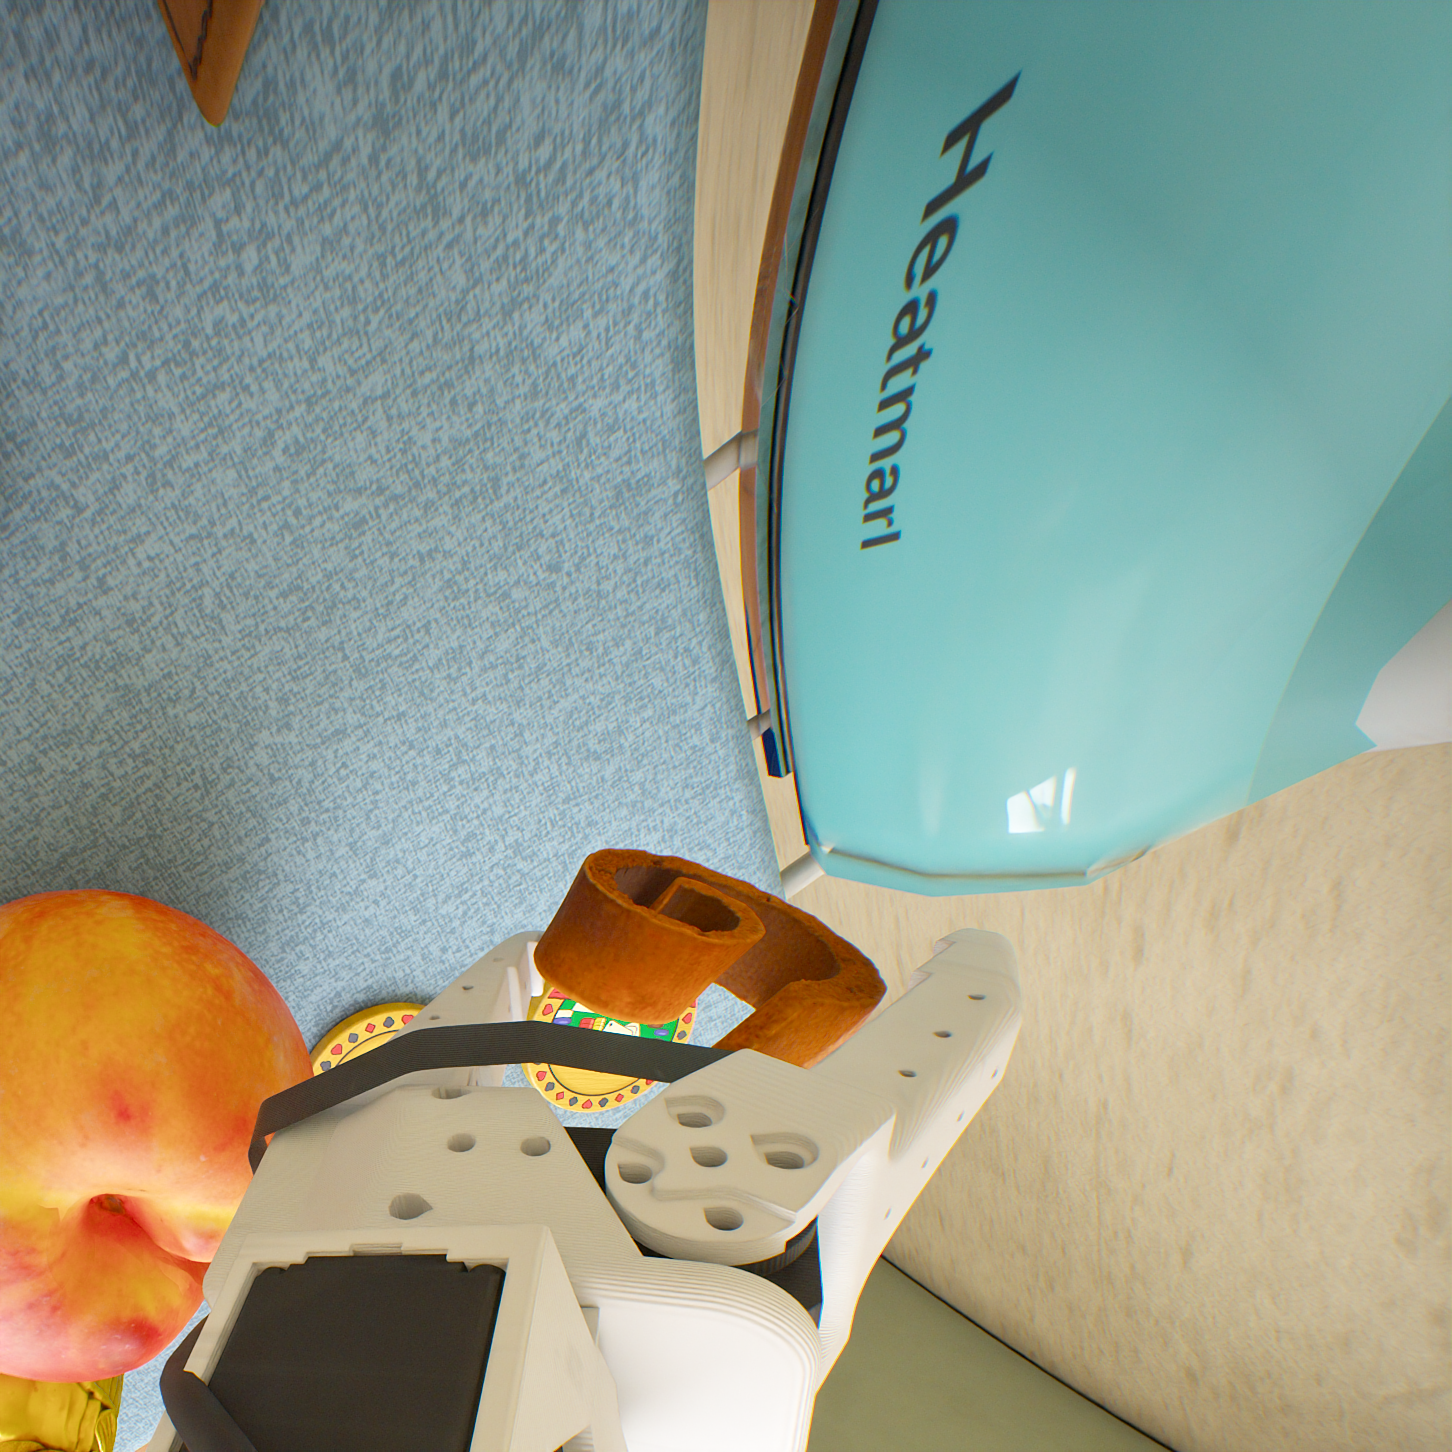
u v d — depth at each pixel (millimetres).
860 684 214
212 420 169
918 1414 684
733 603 497
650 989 147
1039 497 180
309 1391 73
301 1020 231
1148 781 196
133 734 190
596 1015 247
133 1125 144
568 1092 257
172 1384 77
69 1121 143
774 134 396
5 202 154
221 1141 151
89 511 170
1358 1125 408
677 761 224
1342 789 347
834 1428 701
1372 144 160
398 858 217
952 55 177
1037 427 177
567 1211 94
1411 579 182
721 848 239
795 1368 85
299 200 162
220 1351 82
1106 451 175
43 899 162
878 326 188
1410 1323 457
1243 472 172
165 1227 164
